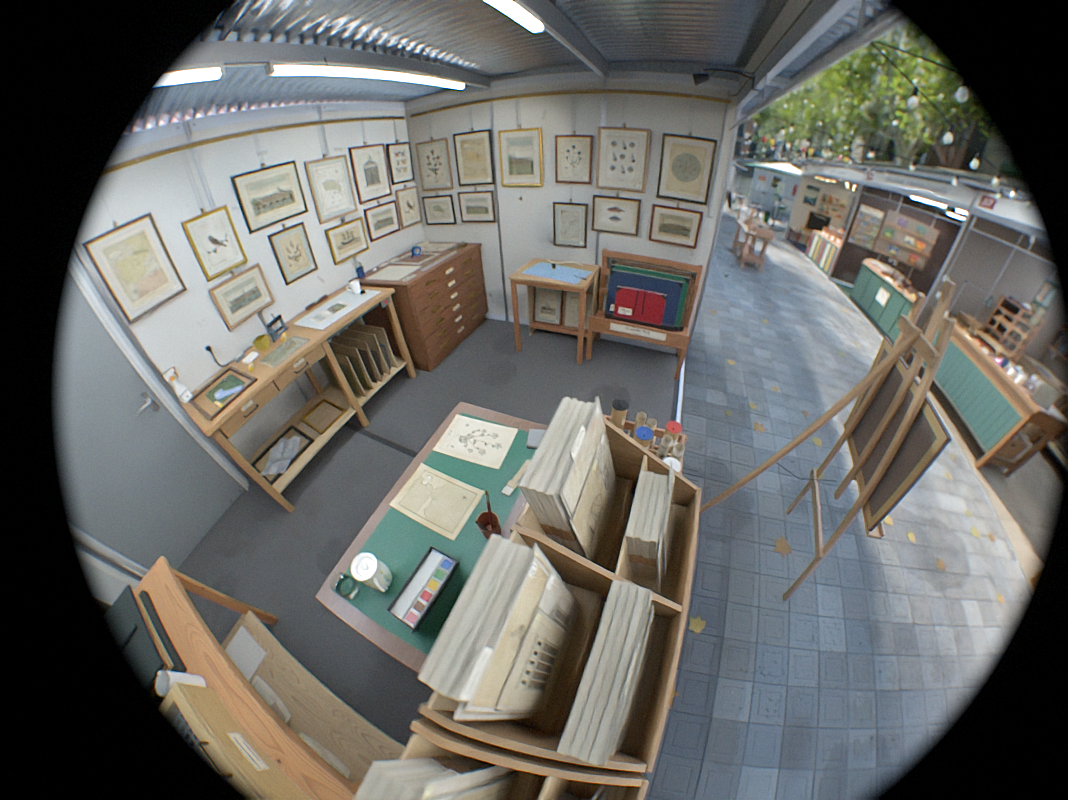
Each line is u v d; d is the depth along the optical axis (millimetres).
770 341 3325
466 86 1964
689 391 2641
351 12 634
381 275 2395
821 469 1337
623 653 572
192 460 1334
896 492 711
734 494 1873
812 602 1288
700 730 920
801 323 3757
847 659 1014
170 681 325
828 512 1697
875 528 817
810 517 1689
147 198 764
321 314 1941
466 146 2307
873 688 860
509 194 2548
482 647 426
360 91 1570
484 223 2815
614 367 2878
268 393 1426
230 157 1109
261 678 786
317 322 1846
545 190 2433
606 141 1993
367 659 1121
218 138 982
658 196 2148
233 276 1395
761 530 1665
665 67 1525
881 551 1420
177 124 738
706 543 1638
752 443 2191
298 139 1471
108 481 798
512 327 3412
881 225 4294
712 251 2300
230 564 1322
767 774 711
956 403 2161
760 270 5218
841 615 1195
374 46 976
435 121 2224
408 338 2591
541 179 2347
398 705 984
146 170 700
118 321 801
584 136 2005
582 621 801
